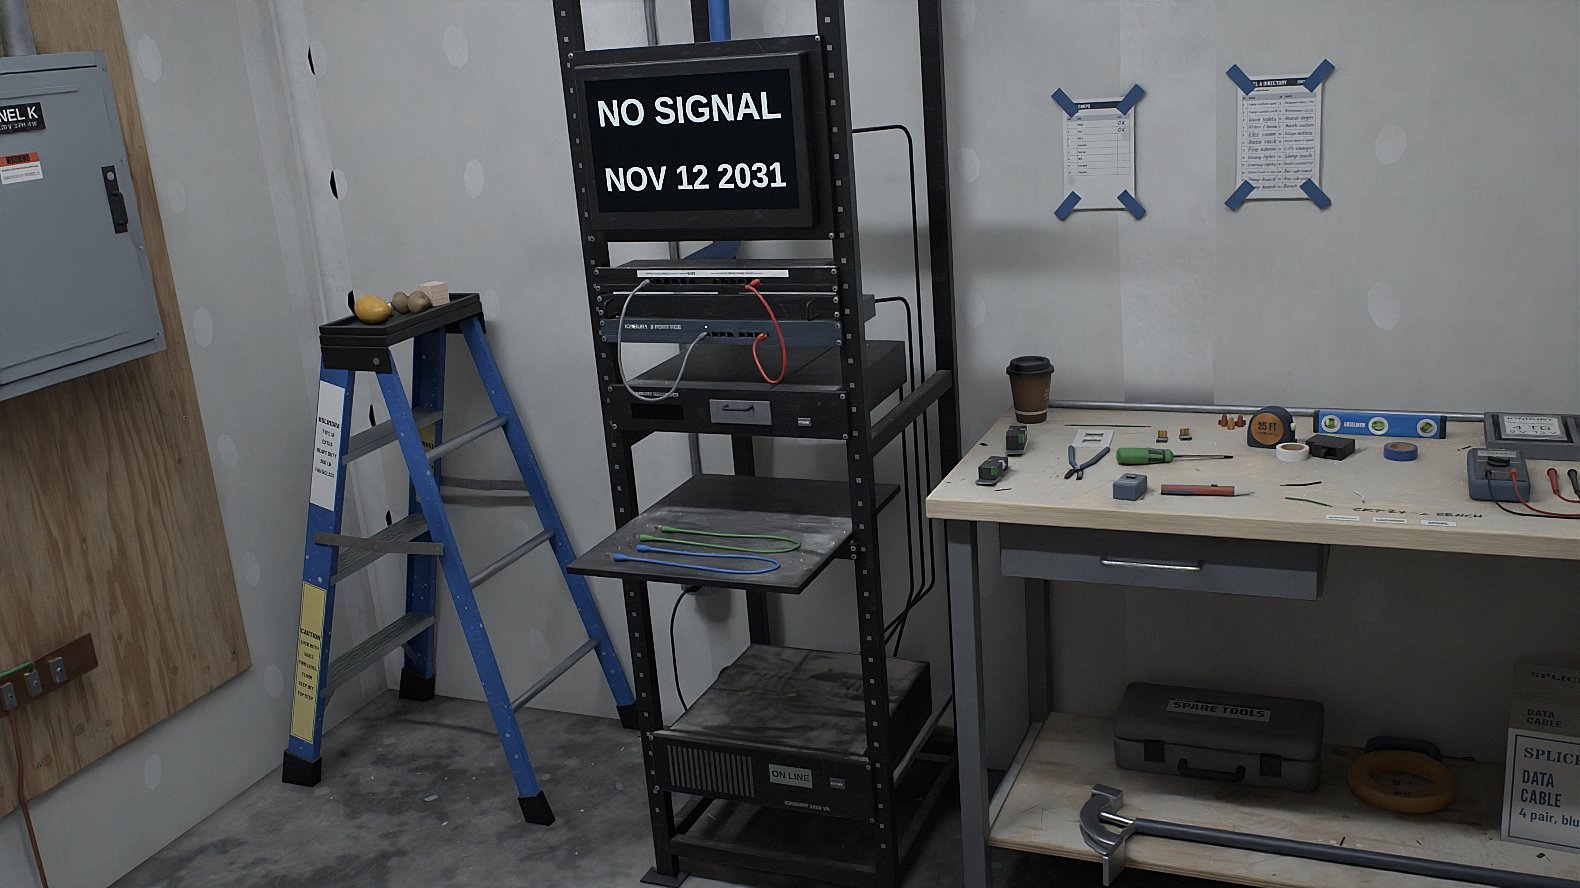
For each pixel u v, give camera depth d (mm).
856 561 2675
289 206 3645
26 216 2758
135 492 3218
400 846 3285
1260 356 2891
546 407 3591
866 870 2888
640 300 2669
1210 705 2981
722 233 2564
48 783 3042
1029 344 3067
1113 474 2608
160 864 3290
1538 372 2706
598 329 2739
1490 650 2891
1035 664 3202
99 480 3127
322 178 3644
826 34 2398
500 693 3283
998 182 2989
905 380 2937
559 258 3448
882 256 3134
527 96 3351
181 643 3359
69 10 3006
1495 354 2725
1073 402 3024
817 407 2595
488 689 3293
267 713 3652
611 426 2793
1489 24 2567
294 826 3405
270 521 3632
